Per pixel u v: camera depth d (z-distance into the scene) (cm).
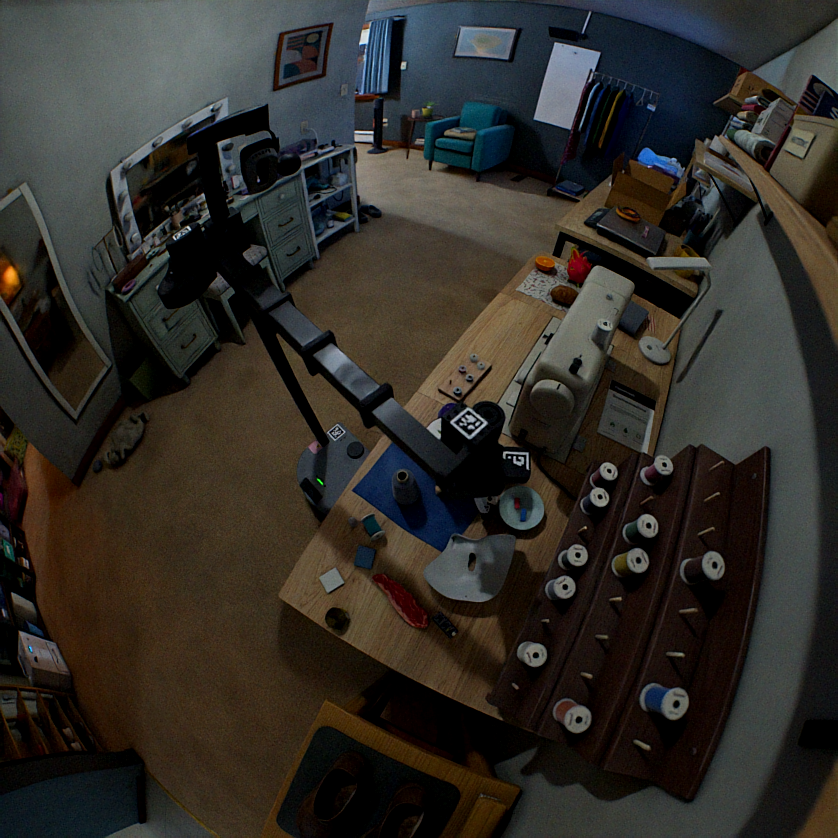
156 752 71.3
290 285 190.9
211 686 99.3
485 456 43.5
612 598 43.3
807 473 32.0
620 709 32.1
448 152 264.6
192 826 54.1
